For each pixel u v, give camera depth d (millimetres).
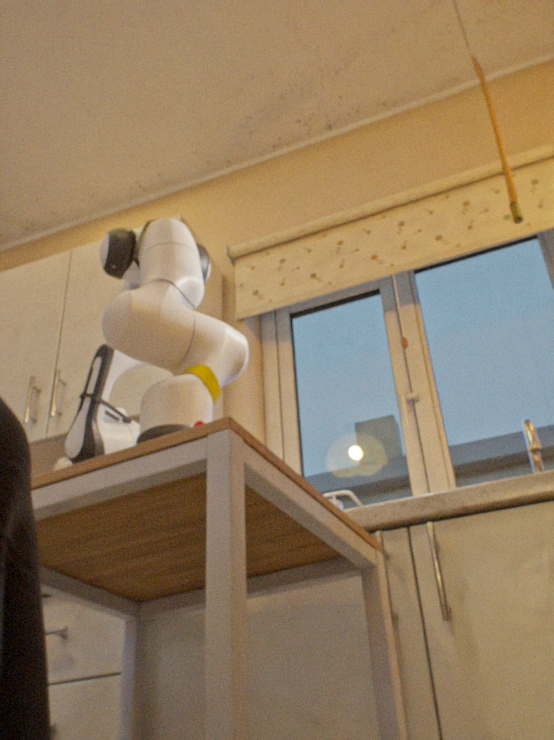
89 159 2680
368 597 1084
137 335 1140
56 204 2852
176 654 1248
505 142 2318
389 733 985
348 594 1190
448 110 2479
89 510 935
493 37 2367
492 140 2342
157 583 1194
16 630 514
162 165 2719
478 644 1084
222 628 671
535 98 2363
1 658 500
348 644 1152
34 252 2933
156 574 1157
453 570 1148
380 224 2315
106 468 835
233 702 635
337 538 994
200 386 1133
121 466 825
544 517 1138
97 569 1120
